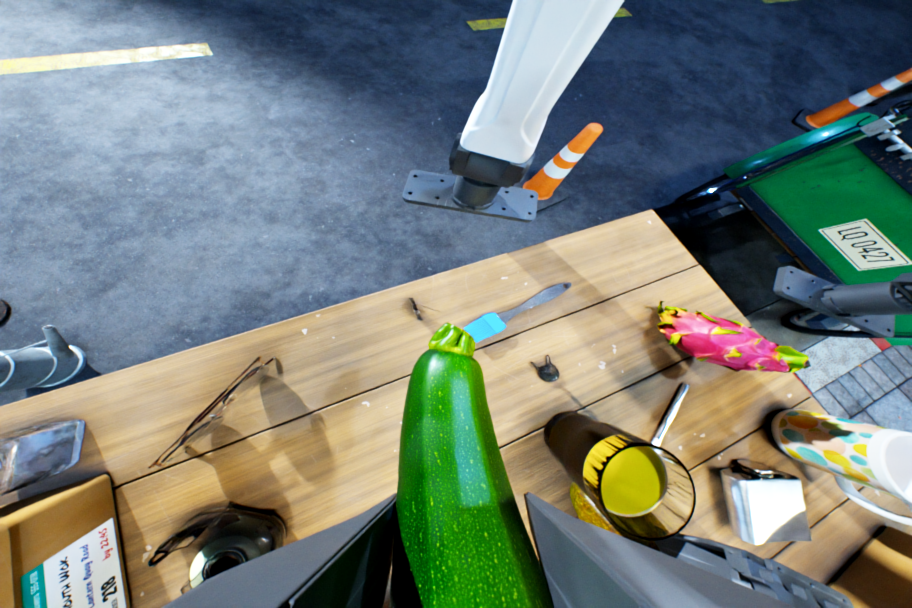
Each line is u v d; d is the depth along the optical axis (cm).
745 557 15.9
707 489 30.3
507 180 25.9
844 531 30.8
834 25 231.1
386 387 29.3
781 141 172.8
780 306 132.6
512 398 30.6
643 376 33.4
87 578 20.1
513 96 16.1
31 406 24.9
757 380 35.2
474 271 34.8
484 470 8.1
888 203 68.8
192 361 27.7
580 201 136.8
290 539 24.4
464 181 31.1
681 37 195.0
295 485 25.6
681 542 20.0
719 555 17.8
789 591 14.4
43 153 109.1
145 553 22.9
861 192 71.6
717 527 29.2
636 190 144.0
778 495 28.6
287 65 139.7
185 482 24.7
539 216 130.8
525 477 28.3
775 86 191.1
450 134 139.3
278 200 115.9
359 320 31.1
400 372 29.9
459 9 172.1
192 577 21.3
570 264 37.0
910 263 70.3
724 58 193.8
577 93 161.7
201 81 129.7
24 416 24.6
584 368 32.7
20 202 102.2
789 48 209.7
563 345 33.3
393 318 31.6
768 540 27.3
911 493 25.8
